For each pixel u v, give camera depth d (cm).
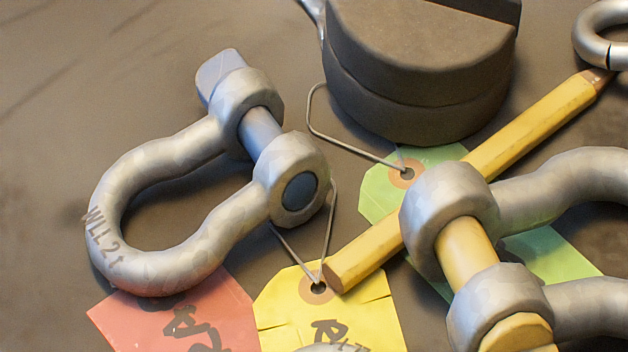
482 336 52.5
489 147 60.6
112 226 58.8
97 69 66.2
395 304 57.4
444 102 60.5
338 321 56.6
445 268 55.4
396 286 57.9
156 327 57.3
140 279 57.3
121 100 64.9
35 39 67.6
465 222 55.6
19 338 57.5
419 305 57.3
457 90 60.3
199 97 62.8
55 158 63.1
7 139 63.9
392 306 56.8
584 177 58.1
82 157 63.0
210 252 57.4
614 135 61.8
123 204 59.9
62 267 59.5
